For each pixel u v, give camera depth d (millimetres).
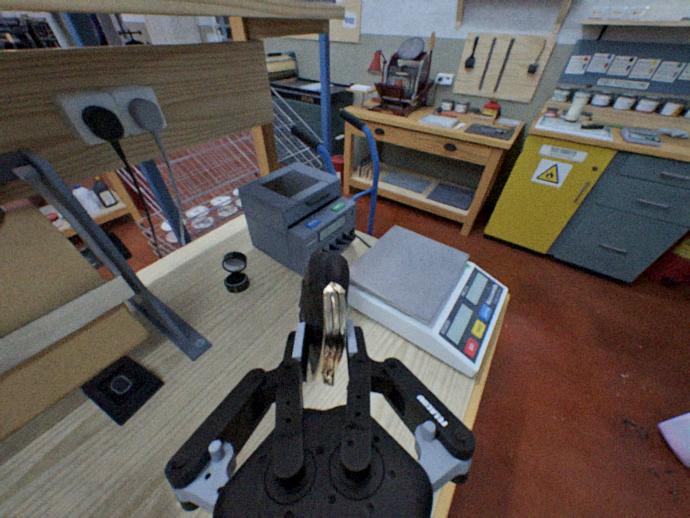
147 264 1966
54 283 315
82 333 353
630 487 1069
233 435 130
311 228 584
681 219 1512
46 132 410
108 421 419
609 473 1101
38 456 384
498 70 2045
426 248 614
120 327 391
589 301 1786
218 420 126
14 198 410
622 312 1723
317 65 2868
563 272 1991
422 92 2192
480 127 1950
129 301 587
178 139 567
